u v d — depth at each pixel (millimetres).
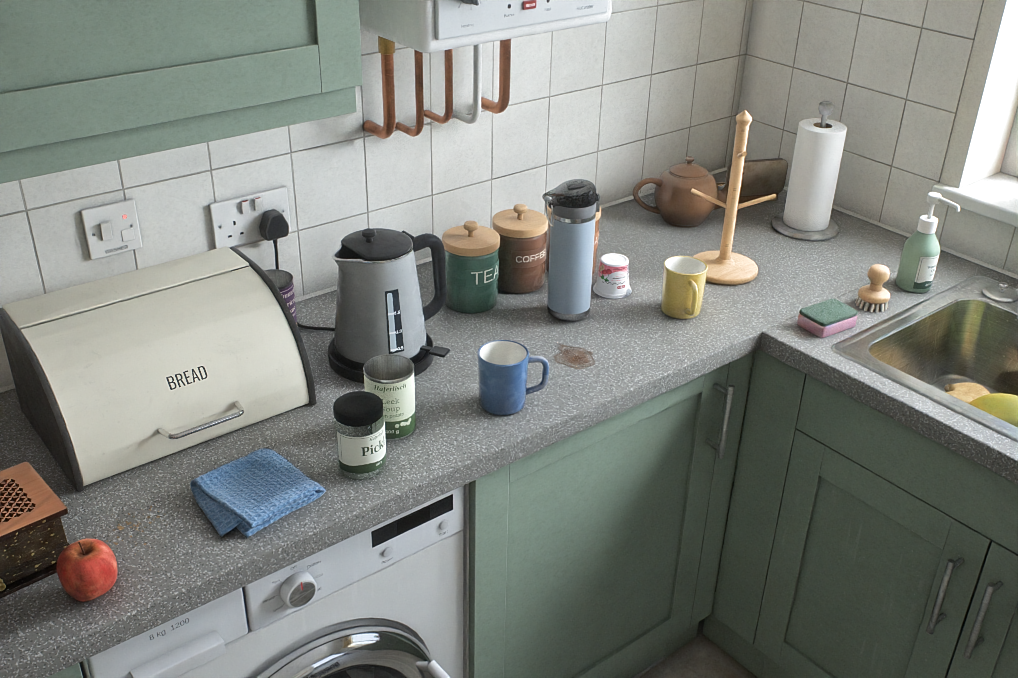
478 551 1701
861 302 1995
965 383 2020
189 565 1335
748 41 2487
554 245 1855
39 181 1578
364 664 1596
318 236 1941
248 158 1784
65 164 1304
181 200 1737
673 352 1835
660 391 1782
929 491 1767
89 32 1245
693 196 2254
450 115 1919
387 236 1694
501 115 2100
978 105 2096
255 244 1862
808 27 2345
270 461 1489
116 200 1667
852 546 1953
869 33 2230
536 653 1956
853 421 1851
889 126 2260
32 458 1522
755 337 1905
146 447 1502
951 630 1819
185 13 1308
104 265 1699
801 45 2374
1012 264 2133
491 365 1600
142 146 1357
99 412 1457
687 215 2276
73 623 1243
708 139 2548
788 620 2146
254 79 1394
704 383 1925
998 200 2125
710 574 2254
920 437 1748
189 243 1779
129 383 1485
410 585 1656
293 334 1629
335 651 1548
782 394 1966
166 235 1746
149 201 1703
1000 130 2194
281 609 1489
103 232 1660
